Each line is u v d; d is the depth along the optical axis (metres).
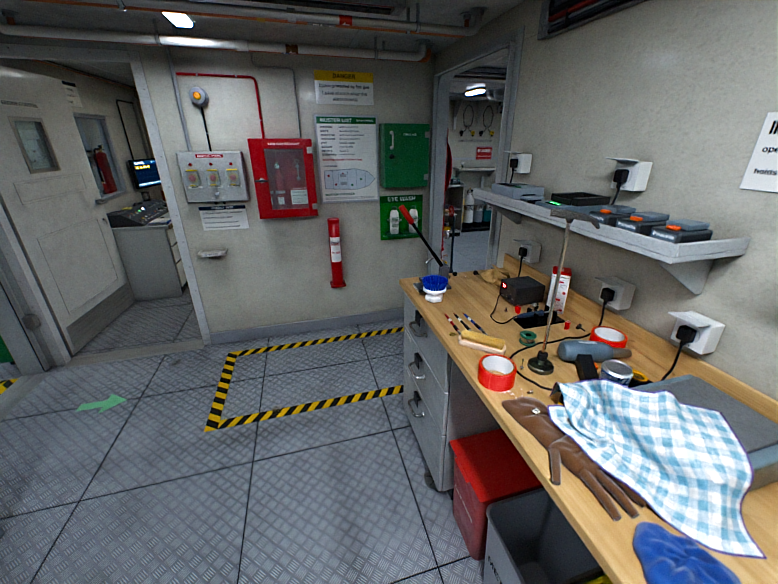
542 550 1.302
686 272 0.877
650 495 0.651
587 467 0.696
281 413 2.054
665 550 0.545
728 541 0.584
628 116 1.075
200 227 2.400
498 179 1.778
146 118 2.084
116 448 1.821
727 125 0.833
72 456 1.775
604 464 0.696
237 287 2.630
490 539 1.134
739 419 0.720
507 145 1.695
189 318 3.127
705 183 0.891
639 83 1.030
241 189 2.311
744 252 0.822
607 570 0.565
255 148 2.186
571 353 1.023
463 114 5.476
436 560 1.344
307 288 2.792
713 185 0.874
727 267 0.864
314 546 1.388
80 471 1.696
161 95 2.067
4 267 2.171
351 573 1.302
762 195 0.783
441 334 1.208
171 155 2.195
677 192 0.959
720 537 0.584
